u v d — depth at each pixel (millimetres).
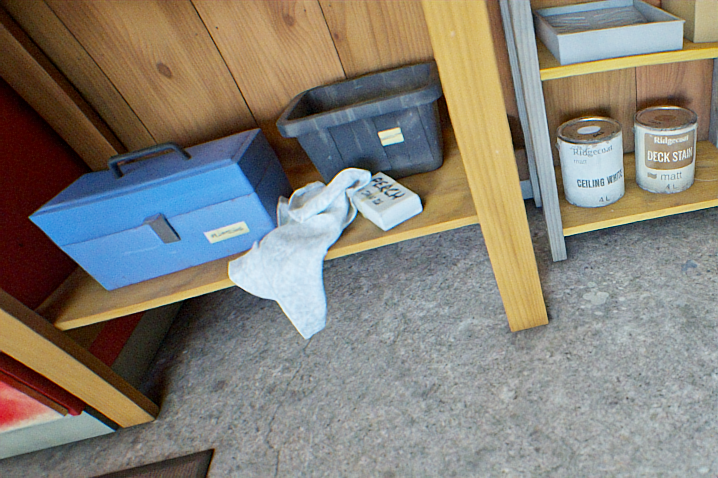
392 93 1082
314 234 905
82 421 928
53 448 951
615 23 1101
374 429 951
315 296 925
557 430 928
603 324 1116
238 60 1009
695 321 1104
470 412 968
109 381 891
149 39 926
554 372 1027
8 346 767
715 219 1382
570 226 1224
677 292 1175
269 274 862
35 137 927
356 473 881
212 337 1184
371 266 1341
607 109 1382
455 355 1079
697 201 1271
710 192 1300
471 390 1007
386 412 979
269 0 947
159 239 835
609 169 1212
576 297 1186
